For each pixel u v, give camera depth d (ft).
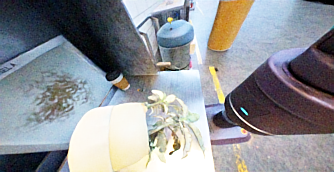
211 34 5.568
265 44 5.202
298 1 8.642
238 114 1.241
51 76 0.649
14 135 0.488
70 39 0.958
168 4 3.941
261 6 9.721
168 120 0.729
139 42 0.860
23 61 0.506
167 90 1.066
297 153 2.099
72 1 0.624
